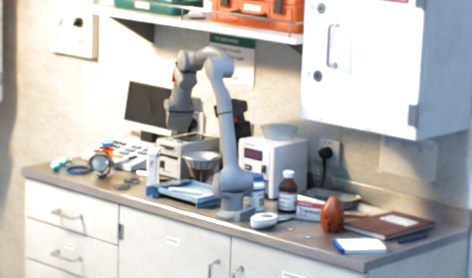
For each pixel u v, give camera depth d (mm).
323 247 3773
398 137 4168
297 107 4428
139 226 4248
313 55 3998
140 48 4890
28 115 5372
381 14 3813
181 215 4098
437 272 3937
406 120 3804
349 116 3938
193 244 4096
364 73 3881
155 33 4828
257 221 3909
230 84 4616
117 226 4318
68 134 5223
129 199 4246
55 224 4526
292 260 3835
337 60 3940
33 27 5279
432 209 4094
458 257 4010
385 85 3837
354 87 3912
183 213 4091
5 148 5499
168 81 4816
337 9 3916
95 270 4419
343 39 3916
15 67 5387
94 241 4403
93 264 4422
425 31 3739
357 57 3890
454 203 4064
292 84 4430
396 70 3804
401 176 4183
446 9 3796
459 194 4048
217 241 4025
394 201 4186
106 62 5022
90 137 5138
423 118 3803
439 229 4000
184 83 4306
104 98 5056
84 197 4407
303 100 4047
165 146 4482
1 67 5277
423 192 4135
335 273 3735
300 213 4053
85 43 5033
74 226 4461
